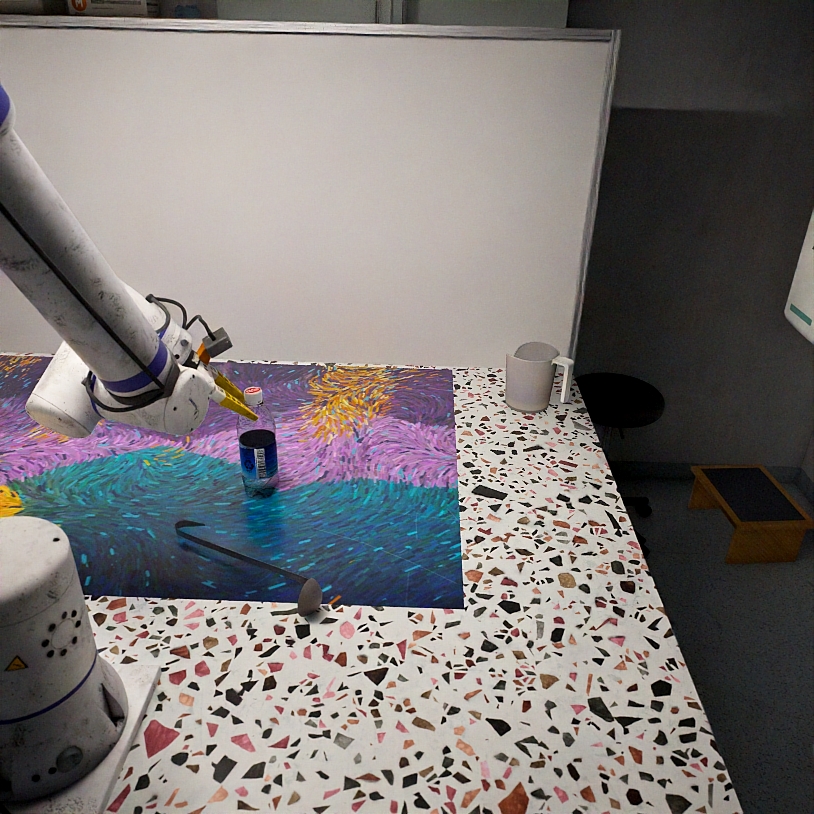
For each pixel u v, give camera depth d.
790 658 2.175
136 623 1.118
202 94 1.658
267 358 1.969
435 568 1.242
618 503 1.423
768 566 2.543
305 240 1.812
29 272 0.788
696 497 2.804
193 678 1.028
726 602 2.380
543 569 1.248
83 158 1.733
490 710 0.991
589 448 1.604
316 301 1.887
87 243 0.829
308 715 0.978
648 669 1.060
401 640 1.099
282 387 1.831
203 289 1.881
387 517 1.366
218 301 1.895
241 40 1.602
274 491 1.432
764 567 2.537
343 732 0.956
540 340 1.921
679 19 2.222
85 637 0.859
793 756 1.884
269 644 1.086
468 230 1.788
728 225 2.514
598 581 1.224
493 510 1.394
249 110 1.671
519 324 1.901
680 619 2.308
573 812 0.866
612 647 1.096
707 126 2.364
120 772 0.897
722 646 2.211
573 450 1.595
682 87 2.312
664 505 2.850
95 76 1.646
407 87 1.638
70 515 1.350
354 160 1.717
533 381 1.686
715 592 2.421
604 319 2.692
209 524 1.336
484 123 1.669
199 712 0.978
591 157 1.698
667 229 2.527
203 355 1.242
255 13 1.954
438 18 1.945
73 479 1.454
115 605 1.150
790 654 2.189
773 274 2.591
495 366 1.961
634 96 2.329
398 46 1.599
